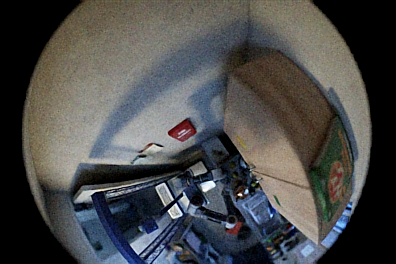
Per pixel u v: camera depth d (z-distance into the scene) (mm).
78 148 299
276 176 321
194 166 2007
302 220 168
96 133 340
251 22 234
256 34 273
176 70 357
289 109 195
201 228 1772
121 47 170
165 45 243
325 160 112
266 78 229
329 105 149
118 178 955
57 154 186
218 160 1583
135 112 417
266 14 145
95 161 469
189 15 175
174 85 421
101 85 217
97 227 1195
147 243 861
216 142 1659
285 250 480
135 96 349
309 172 142
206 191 1996
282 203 348
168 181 1097
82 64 119
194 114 750
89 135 314
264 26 205
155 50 242
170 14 153
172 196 996
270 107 212
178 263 824
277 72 225
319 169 115
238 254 1307
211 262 1036
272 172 345
